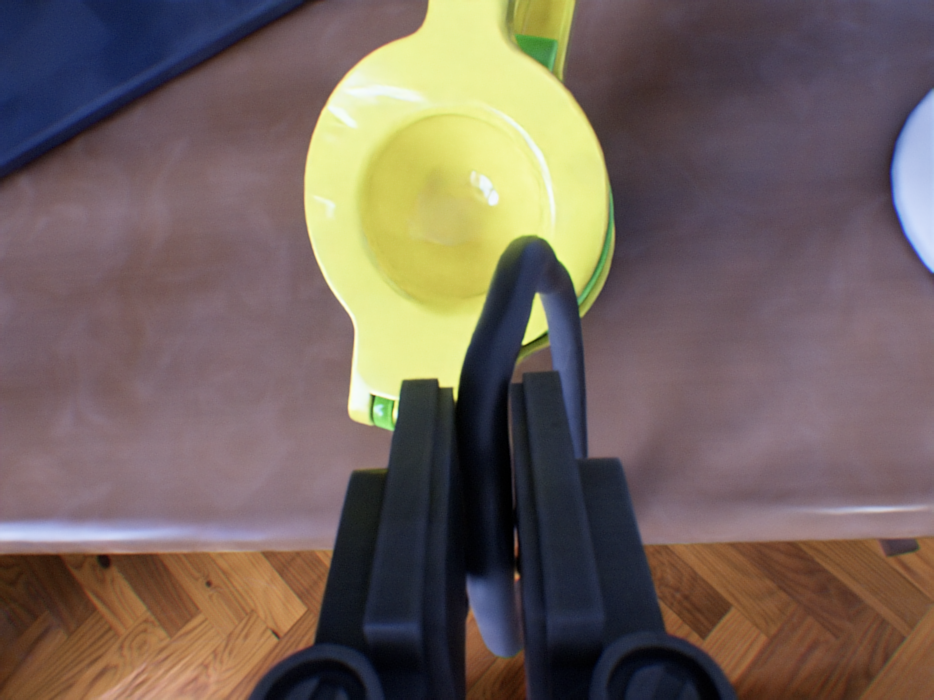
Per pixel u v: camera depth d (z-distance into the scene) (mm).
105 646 999
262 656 963
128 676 982
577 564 63
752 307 204
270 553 1004
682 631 894
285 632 968
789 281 205
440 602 62
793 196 213
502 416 89
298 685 57
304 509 207
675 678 57
